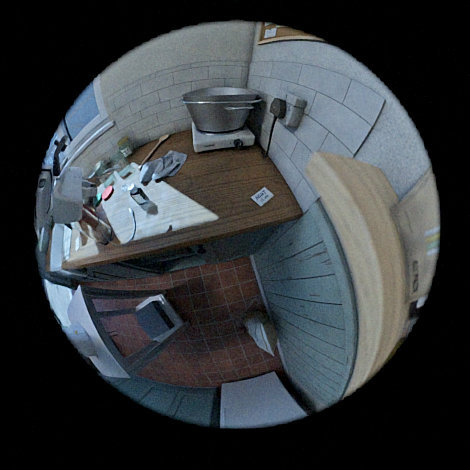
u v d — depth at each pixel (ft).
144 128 1.297
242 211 1.087
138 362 0.527
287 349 1.940
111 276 1.990
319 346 0.884
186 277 3.460
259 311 3.053
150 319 2.135
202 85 1.021
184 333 2.697
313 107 0.546
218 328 2.891
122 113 0.819
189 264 3.121
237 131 1.312
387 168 0.269
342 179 0.179
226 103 0.792
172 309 2.649
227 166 1.309
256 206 1.118
